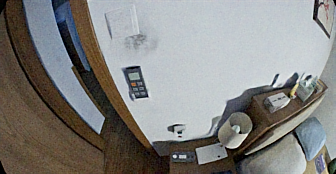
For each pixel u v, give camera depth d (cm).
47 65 53.7
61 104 64.9
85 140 87.4
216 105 49.0
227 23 24.9
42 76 44.6
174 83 38.7
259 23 23.5
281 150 42.1
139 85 35.2
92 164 78.1
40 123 35.3
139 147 120.3
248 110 47.4
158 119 53.3
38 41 38.7
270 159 41.9
